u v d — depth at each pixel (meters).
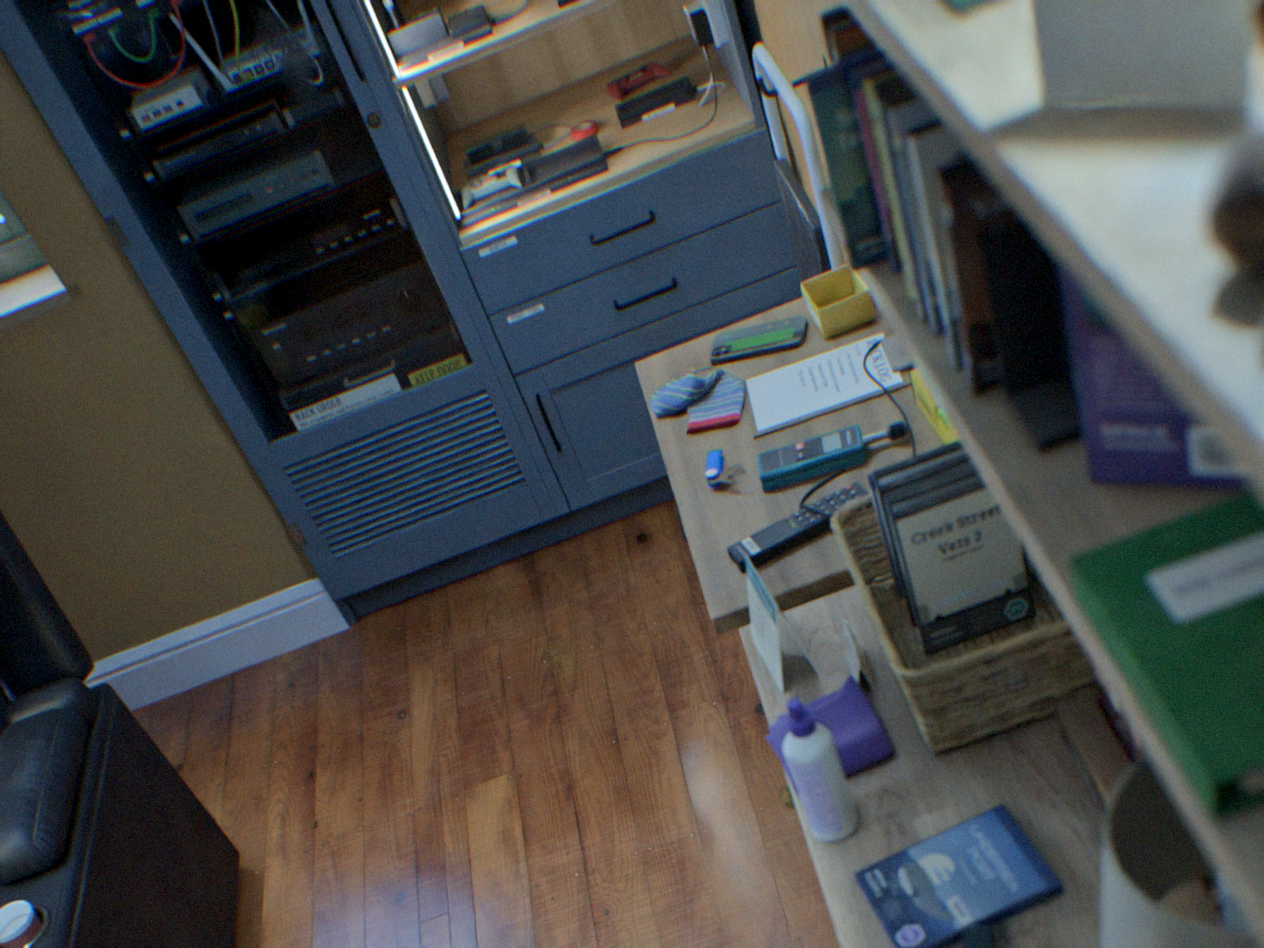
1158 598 0.926
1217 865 0.845
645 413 3.576
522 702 3.421
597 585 3.642
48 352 3.270
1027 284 1.102
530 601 3.684
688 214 3.265
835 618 1.862
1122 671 0.937
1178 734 0.850
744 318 3.456
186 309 3.222
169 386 3.366
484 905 3.011
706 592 1.981
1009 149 0.776
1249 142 0.591
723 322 3.447
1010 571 1.687
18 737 2.710
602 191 3.211
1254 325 0.606
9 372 3.285
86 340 3.266
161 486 3.526
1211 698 0.857
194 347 3.280
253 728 3.686
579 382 3.494
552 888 2.984
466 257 3.247
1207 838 0.846
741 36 3.058
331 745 3.538
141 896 2.787
